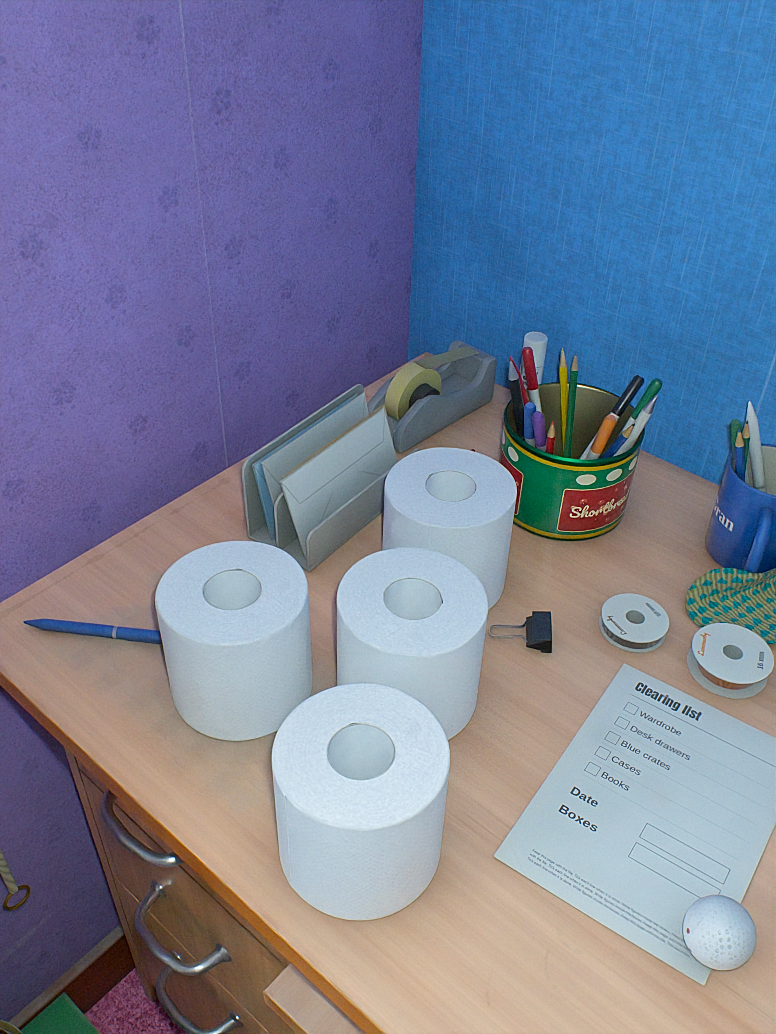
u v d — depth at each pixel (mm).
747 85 766
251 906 604
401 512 744
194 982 1045
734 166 804
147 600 810
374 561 697
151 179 780
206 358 920
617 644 782
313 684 744
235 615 653
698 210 844
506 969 577
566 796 670
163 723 712
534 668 762
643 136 845
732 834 649
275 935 595
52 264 744
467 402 1022
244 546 709
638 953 586
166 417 914
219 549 706
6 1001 1142
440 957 582
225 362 943
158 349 868
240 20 776
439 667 642
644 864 631
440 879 621
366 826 531
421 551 708
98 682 740
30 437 802
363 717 591
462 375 1054
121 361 841
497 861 632
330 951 583
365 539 877
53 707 721
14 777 975
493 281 1039
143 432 900
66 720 712
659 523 904
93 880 1170
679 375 939
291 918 598
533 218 965
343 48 876
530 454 837
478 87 934
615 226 907
